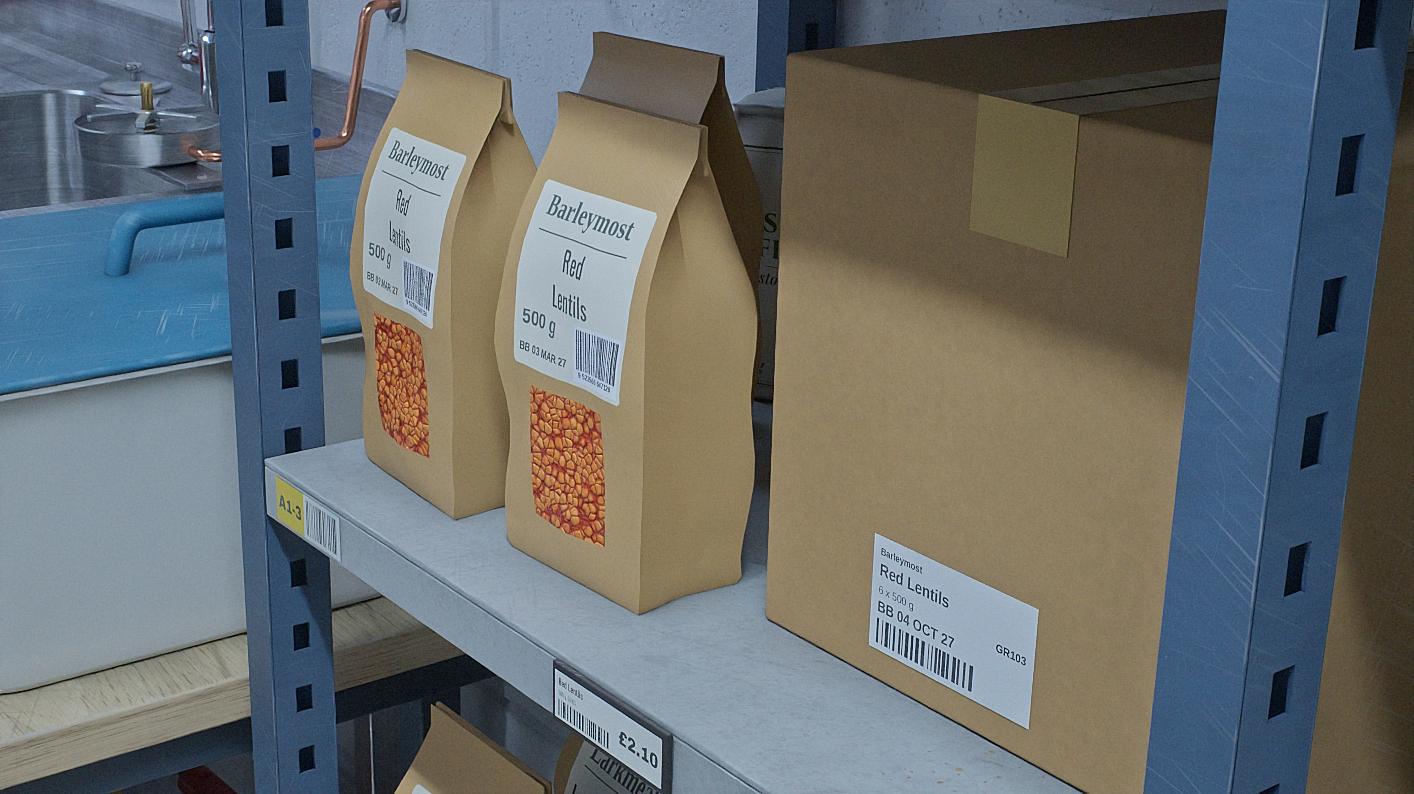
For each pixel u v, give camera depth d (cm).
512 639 87.9
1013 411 73.9
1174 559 56.5
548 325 89.1
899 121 75.9
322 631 111.1
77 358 110.9
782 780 75.1
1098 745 73.6
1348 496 65.5
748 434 89.4
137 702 114.5
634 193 85.6
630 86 105.3
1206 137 65.9
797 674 83.5
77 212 142.4
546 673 86.0
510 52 153.7
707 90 101.5
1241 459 54.0
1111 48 83.7
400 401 100.3
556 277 88.2
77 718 112.5
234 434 117.8
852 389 80.9
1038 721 75.8
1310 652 57.1
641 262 84.2
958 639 78.5
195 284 125.7
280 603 108.9
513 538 94.9
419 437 99.3
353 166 166.8
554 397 89.4
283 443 106.4
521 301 90.3
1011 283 72.8
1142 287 68.0
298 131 102.0
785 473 85.3
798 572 85.9
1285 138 51.0
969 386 75.5
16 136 195.1
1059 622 74.0
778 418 85.0
